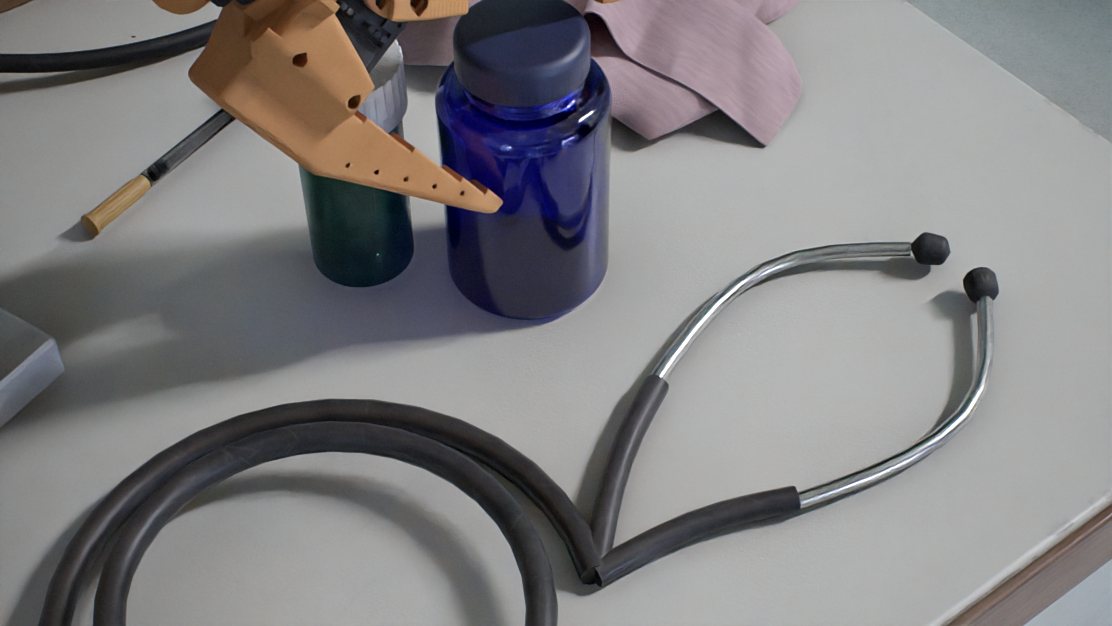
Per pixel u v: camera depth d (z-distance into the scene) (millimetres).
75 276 605
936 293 599
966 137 651
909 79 673
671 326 589
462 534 533
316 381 574
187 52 685
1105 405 566
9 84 672
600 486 536
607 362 579
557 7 539
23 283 603
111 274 606
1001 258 610
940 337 586
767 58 657
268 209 627
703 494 543
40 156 646
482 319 591
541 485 533
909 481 546
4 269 607
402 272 606
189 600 518
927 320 591
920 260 600
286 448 531
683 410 565
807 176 637
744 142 650
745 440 557
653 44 659
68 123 658
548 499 531
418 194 526
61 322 591
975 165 641
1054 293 599
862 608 515
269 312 594
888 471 541
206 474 523
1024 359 579
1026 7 1988
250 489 545
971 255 611
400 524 536
